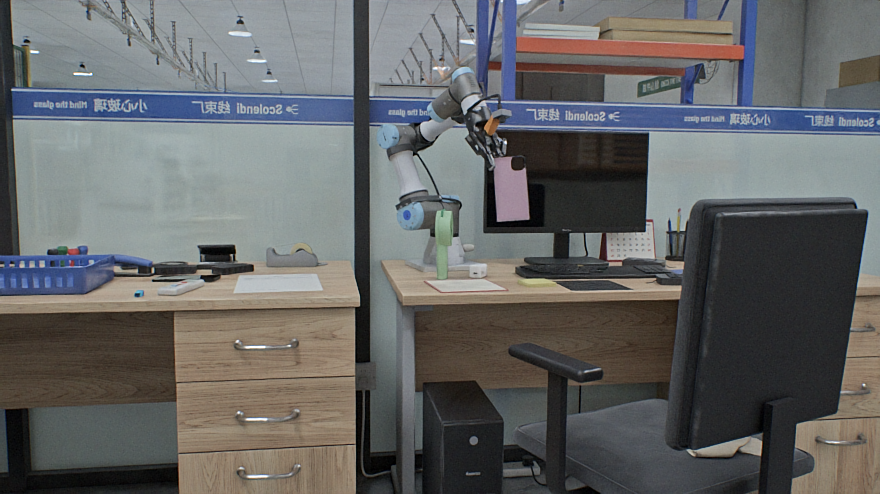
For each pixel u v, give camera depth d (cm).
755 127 257.0
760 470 125.2
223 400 164.0
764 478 124.6
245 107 228.1
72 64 1341.9
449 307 223.9
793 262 121.1
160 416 233.8
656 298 176.5
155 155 225.3
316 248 236.3
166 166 226.1
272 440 166.8
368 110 229.9
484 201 221.0
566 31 268.8
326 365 167.0
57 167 221.0
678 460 137.1
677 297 177.4
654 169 252.5
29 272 161.3
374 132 235.5
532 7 596.2
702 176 255.7
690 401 118.1
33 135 219.0
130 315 208.7
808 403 130.9
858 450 192.7
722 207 114.3
